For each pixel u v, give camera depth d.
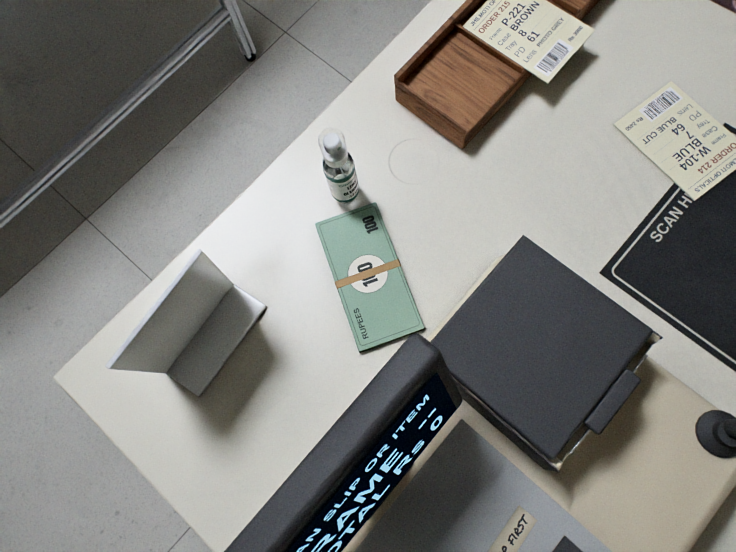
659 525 0.418
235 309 0.531
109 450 1.415
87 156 1.663
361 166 0.574
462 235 0.545
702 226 0.532
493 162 0.566
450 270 0.536
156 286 0.550
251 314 0.528
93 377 0.528
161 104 1.699
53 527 1.372
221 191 1.604
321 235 0.548
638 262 0.526
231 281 0.547
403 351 0.316
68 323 1.518
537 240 0.539
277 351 0.524
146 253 1.562
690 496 0.422
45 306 1.536
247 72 1.713
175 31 1.773
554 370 0.399
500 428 0.428
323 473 0.297
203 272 0.438
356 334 0.517
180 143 1.657
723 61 0.581
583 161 0.559
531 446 0.393
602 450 0.435
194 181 1.618
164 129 1.674
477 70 0.565
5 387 1.478
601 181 0.552
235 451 0.500
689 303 0.512
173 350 0.495
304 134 0.589
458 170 0.566
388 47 0.613
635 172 0.552
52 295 1.544
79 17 1.810
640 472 0.429
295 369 0.518
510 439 0.436
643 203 0.543
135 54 1.757
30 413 1.454
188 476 0.497
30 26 1.809
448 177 0.564
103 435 1.426
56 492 1.394
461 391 0.423
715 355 0.498
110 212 1.606
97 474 1.400
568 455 0.435
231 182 1.610
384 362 0.514
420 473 0.438
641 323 0.405
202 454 0.501
